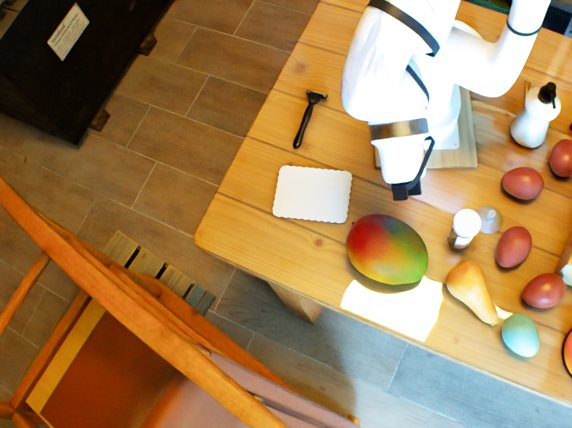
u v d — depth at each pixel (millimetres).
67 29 1722
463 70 784
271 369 1683
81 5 1736
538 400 1516
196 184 1949
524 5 655
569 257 845
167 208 1933
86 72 1901
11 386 1783
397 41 605
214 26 2193
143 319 793
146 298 1226
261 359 1699
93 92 1982
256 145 1100
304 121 1085
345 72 661
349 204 1027
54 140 2119
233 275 1811
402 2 593
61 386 1214
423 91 691
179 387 872
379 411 1587
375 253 888
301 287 986
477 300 884
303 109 1113
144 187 1977
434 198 1005
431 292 946
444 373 1596
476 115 1051
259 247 1024
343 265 988
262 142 1101
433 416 1555
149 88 2132
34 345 1827
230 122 2017
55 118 1841
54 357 1256
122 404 1137
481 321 913
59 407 1192
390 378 1617
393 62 616
